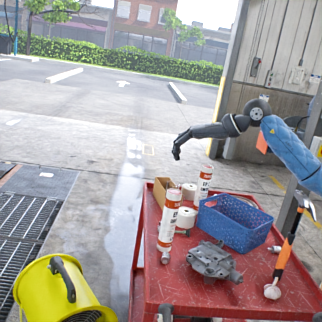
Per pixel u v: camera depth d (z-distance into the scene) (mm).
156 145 5109
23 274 1482
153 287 972
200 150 5269
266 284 1073
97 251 2292
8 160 3554
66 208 2786
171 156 4700
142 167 4067
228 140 4587
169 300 930
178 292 969
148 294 901
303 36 4470
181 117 7743
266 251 1273
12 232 2337
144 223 1284
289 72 4641
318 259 2675
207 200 1395
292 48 4521
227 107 4766
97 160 4030
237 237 1328
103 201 3029
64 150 4170
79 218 2670
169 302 884
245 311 907
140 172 3893
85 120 5872
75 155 4064
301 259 2635
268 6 4301
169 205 1093
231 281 1015
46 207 2753
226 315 907
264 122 774
